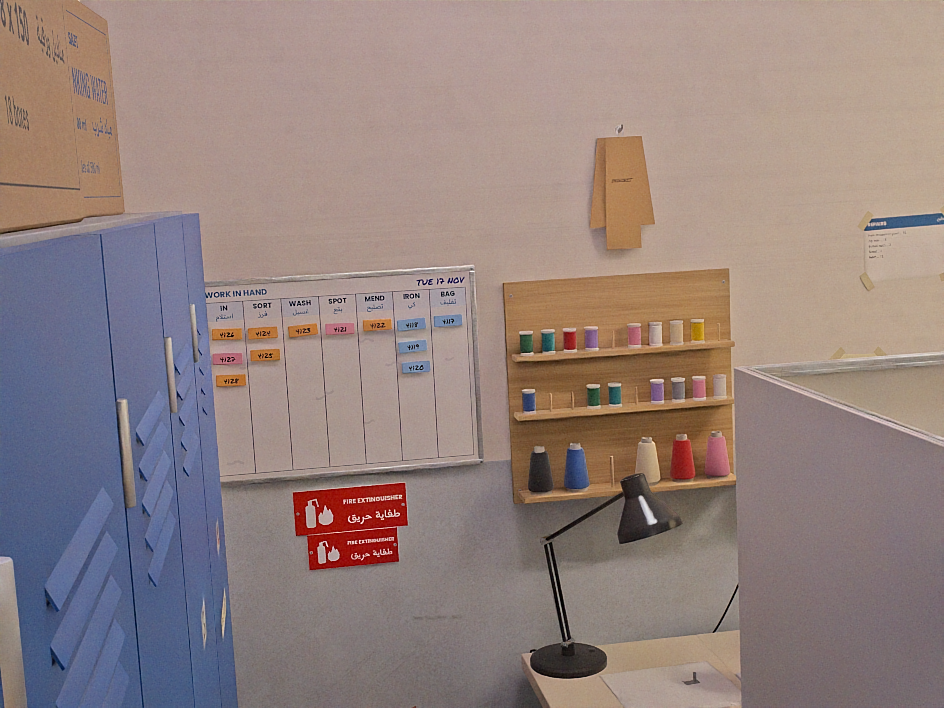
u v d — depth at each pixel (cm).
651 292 273.3
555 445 274.2
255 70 254.9
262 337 259.9
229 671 148.2
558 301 270.1
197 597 109.3
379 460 268.3
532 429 272.8
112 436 63.6
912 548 153.8
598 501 279.0
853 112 277.0
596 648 272.2
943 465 145.0
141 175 253.9
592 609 282.0
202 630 111.6
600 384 274.1
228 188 257.0
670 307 274.4
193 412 118.4
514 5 261.7
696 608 286.2
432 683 278.1
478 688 280.0
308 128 258.1
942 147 281.5
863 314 283.6
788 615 194.9
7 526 39.0
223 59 253.6
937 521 147.3
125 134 252.3
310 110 257.7
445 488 272.8
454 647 277.8
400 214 263.5
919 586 152.7
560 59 264.8
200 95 253.7
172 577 88.8
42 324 47.1
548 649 272.7
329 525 269.2
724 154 273.4
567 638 282.0
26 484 42.2
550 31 263.7
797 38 272.7
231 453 262.9
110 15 249.0
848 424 168.9
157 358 89.2
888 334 285.2
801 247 279.1
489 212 266.5
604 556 280.9
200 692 105.6
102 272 64.3
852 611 172.0
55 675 44.9
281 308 260.7
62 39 82.4
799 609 190.4
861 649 170.0
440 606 276.1
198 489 119.3
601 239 271.3
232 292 258.6
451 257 266.4
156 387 87.1
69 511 49.9
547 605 280.2
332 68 257.3
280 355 261.9
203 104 254.0
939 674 149.5
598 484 276.1
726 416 279.9
